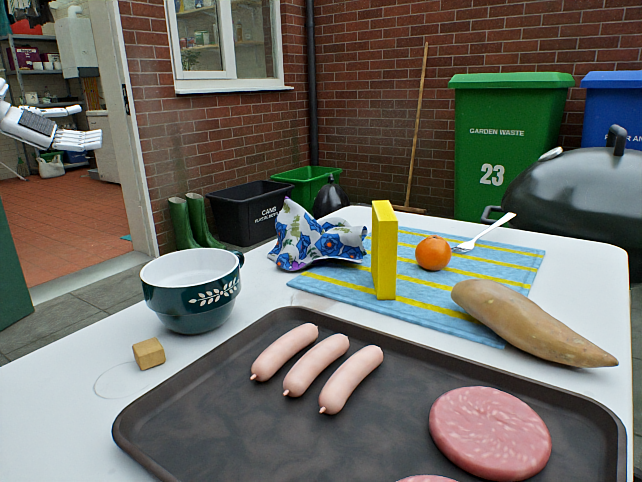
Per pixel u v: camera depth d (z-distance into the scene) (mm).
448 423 344
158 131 2526
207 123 2823
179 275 568
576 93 2586
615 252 719
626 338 479
